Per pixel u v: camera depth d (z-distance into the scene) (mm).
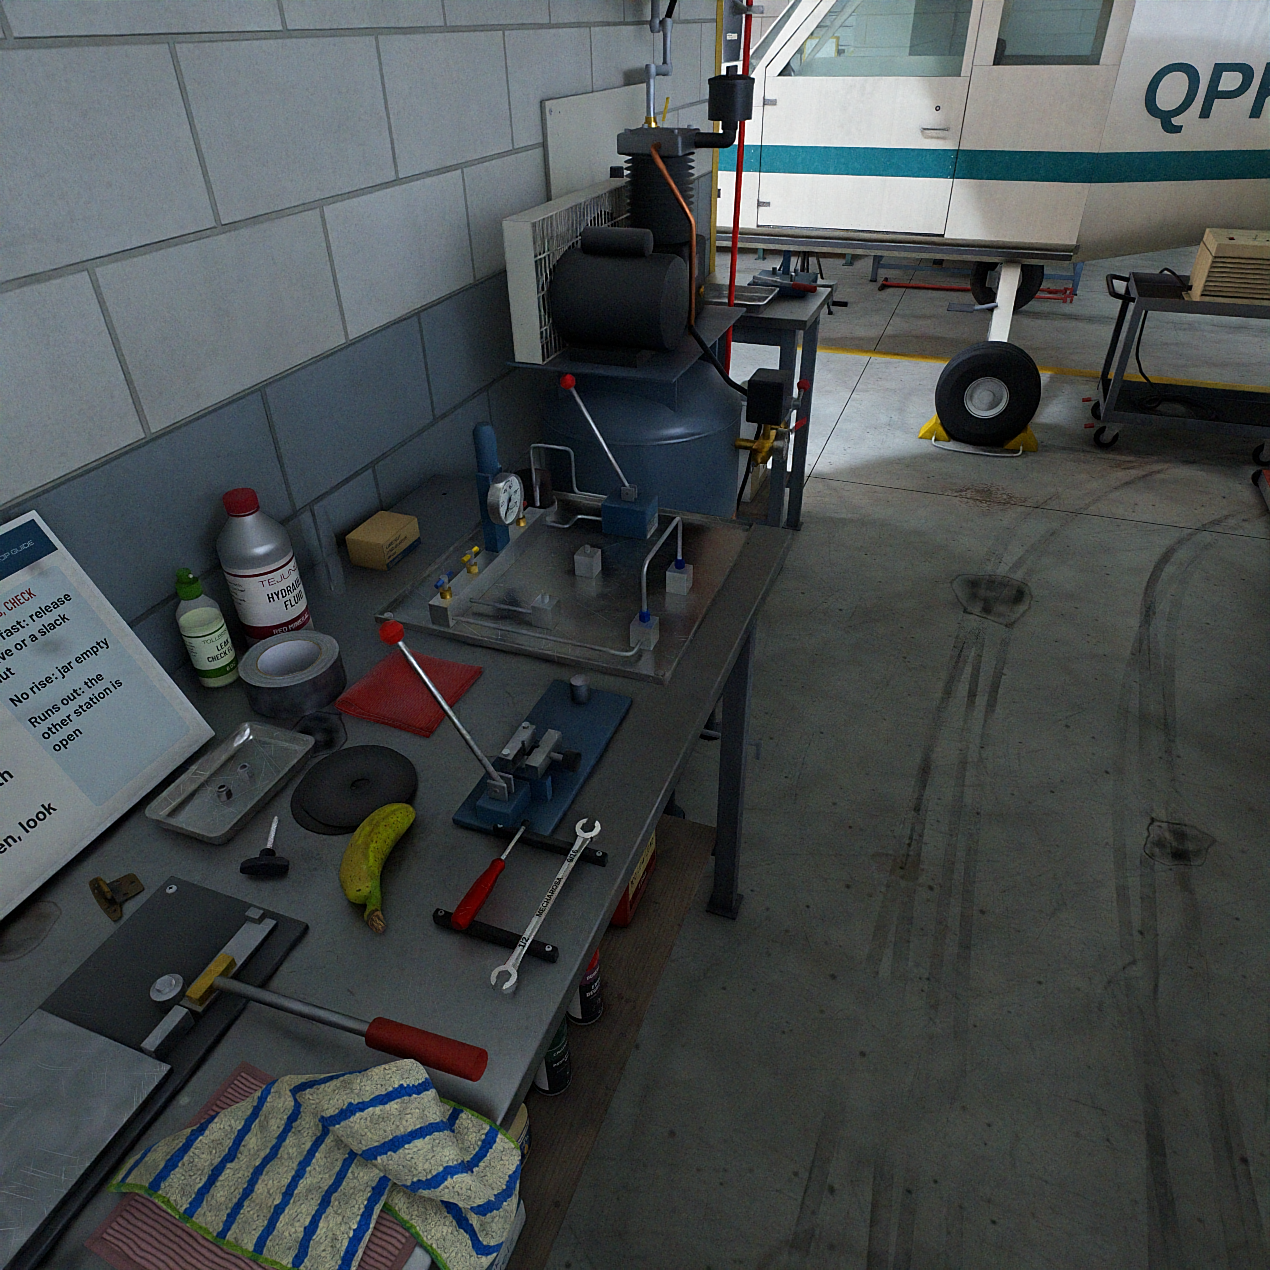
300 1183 648
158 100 1021
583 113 1974
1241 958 1854
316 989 802
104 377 1024
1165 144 3781
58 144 925
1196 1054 1686
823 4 3916
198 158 1085
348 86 1299
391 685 1151
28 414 949
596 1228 1462
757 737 2449
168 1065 729
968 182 4083
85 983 802
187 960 820
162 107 1027
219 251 1141
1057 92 3790
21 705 914
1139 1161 1532
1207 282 3570
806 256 5991
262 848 941
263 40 1142
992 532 3387
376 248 1426
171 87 1033
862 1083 1652
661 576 1376
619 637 1242
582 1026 1520
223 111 1106
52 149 920
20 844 886
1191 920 1933
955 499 3621
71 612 973
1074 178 3931
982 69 3839
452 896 884
